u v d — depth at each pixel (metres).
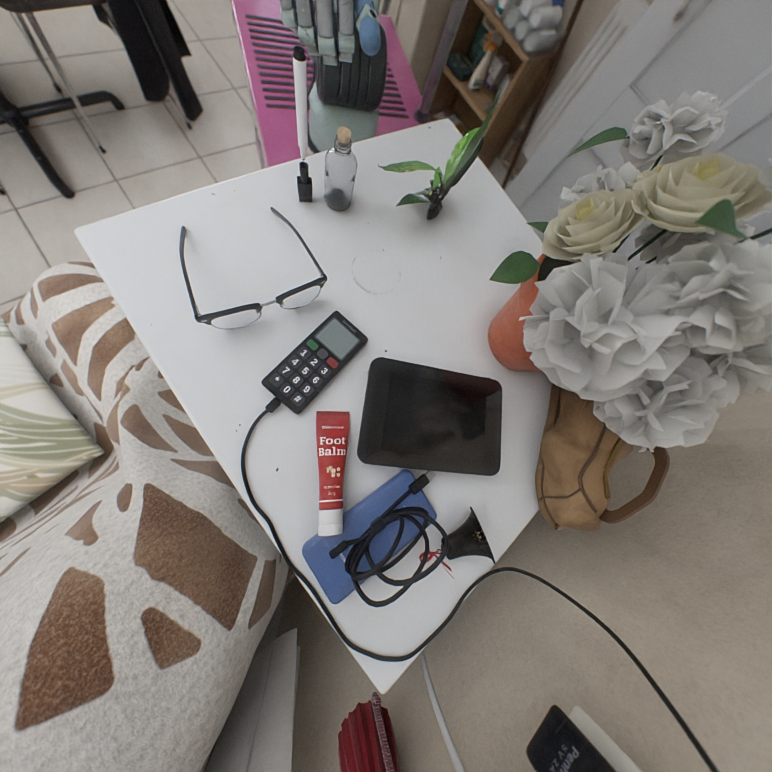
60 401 0.545
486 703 0.290
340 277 0.365
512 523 0.354
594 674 0.258
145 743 0.207
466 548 0.294
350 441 0.321
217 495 0.392
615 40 0.993
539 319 0.257
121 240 0.298
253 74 0.701
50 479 0.504
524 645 0.319
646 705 0.220
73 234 1.027
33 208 1.007
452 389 0.343
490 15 1.090
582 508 0.318
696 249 0.182
